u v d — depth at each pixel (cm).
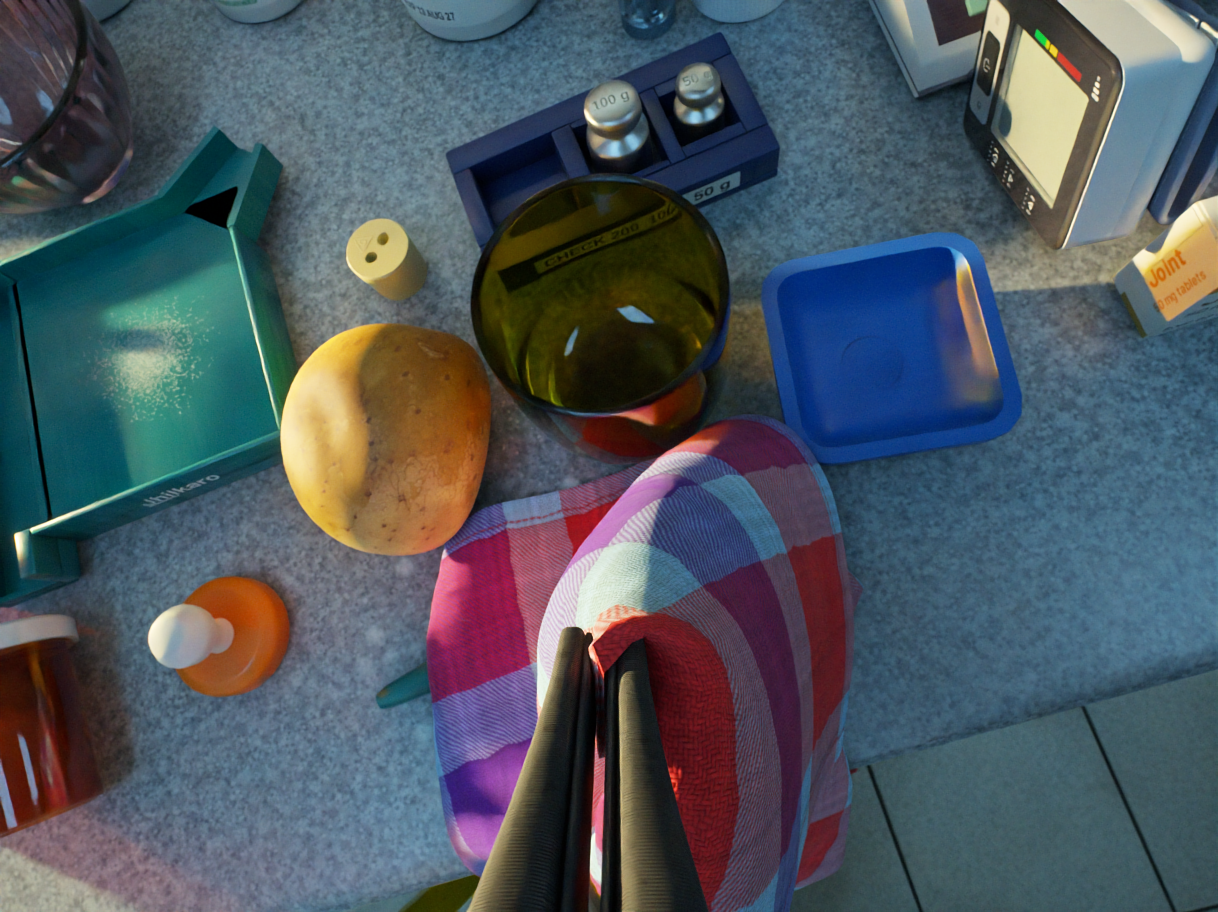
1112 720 103.2
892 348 28.6
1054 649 25.7
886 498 27.7
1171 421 26.7
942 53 28.7
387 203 34.0
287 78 36.4
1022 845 101.7
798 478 22.4
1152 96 21.1
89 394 32.7
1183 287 24.7
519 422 30.6
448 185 33.7
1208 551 25.6
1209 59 20.5
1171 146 22.5
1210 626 25.1
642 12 32.1
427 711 28.6
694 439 22.5
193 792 29.4
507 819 7.4
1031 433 27.3
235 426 31.2
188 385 32.0
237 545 31.4
